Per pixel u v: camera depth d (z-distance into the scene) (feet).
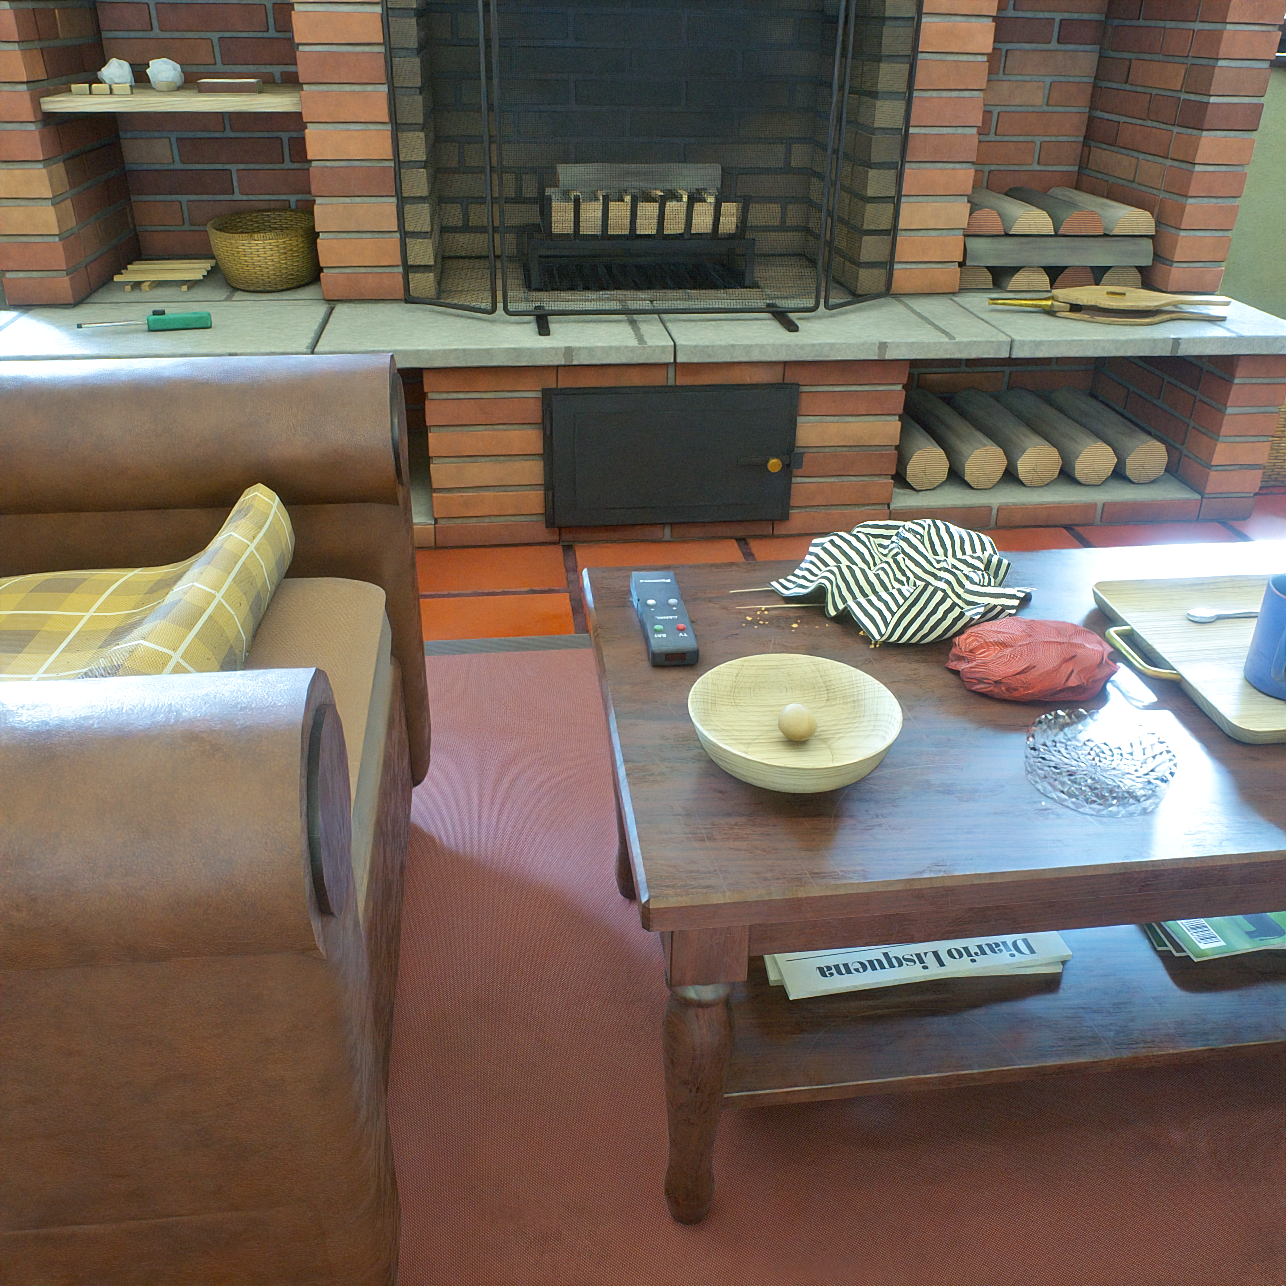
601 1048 3.997
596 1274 3.280
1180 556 4.342
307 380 3.918
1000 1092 3.859
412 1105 3.775
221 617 3.134
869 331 7.375
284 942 2.040
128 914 1.948
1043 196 8.979
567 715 5.864
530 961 4.356
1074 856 2.786
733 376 7.310
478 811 5.157
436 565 7.432
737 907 2.660
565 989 4.235
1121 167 8.997
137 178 8.784
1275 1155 3.654
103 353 6.652
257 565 3.475
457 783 5.339
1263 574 4.048
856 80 7.976
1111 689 3.478
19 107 6.986
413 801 5.213
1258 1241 3.393
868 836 2.841
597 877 4.782
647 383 7.256
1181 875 2.794
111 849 1.918
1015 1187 3.545
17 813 1.906
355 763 3.125
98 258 8.090
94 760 1.952
